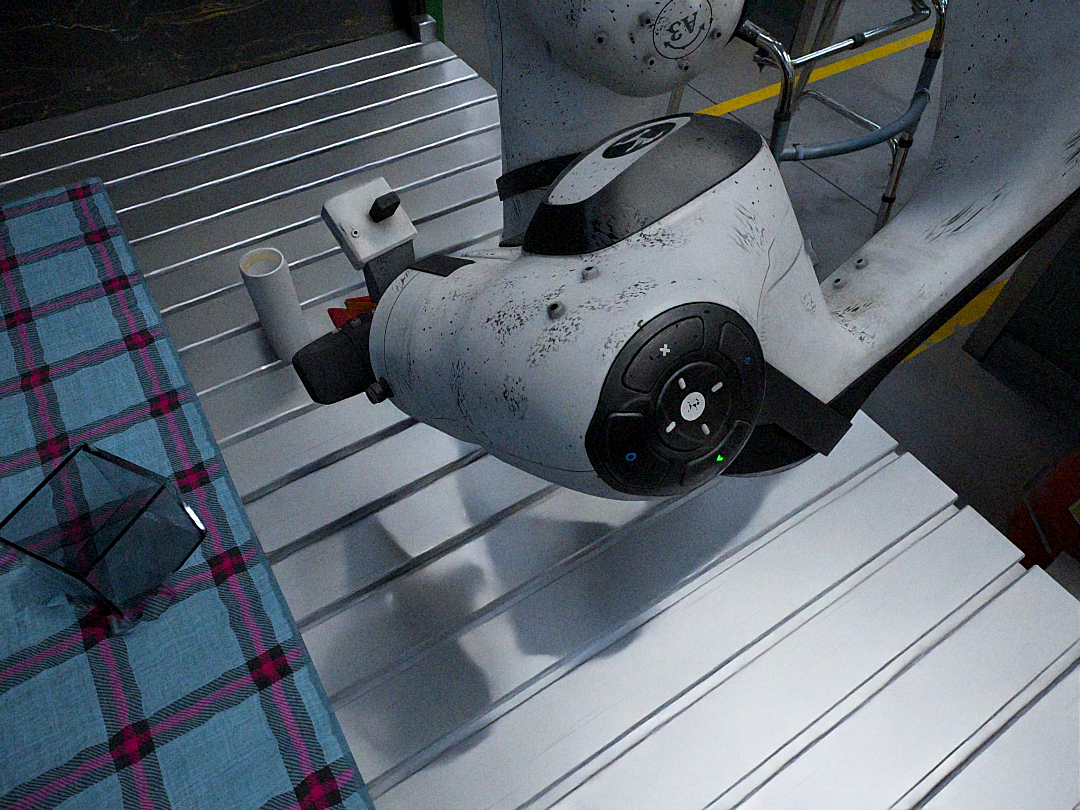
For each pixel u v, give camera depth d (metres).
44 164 0.840
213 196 0.806
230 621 0.504
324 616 0.520
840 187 2.304
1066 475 1.368
